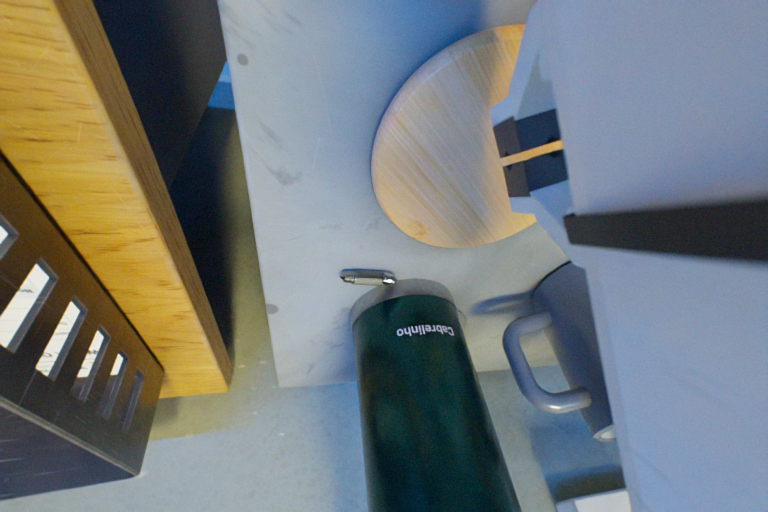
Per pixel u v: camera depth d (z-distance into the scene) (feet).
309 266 0.603
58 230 0.458
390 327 0.617
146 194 0.457
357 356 0.651
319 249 0.575
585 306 0.664
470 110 0.397
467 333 0.910
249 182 0.457
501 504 0.458
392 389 0.549
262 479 0.867
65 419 0.459
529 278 0.756
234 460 0.881
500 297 0.797
